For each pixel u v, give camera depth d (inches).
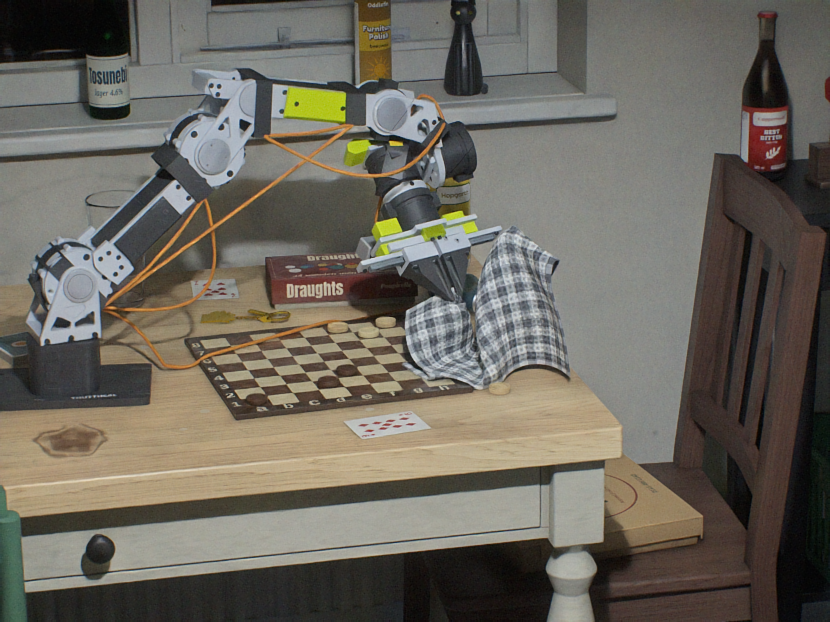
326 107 120.10
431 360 121.55
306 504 114.06
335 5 150.05
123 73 142.10
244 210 145.02
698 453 141.86
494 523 116.58
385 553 115.84
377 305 132.69
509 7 152.06
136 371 121.87
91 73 141.94
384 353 124.29
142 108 145.22
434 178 124.54
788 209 127.01
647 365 154.12
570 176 149.08
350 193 146.21
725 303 137.79
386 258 121.16
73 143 139.66
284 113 119.42
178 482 110.66
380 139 122.28
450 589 126.61
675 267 152.51
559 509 116.26
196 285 136.28
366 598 150.24
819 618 162.00
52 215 142.47
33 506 109.42
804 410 144.85
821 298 155.48
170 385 121.09
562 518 116.44
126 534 112.46
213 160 118.34
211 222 119.76
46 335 117.64
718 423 136.87
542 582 127.29
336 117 120.46
